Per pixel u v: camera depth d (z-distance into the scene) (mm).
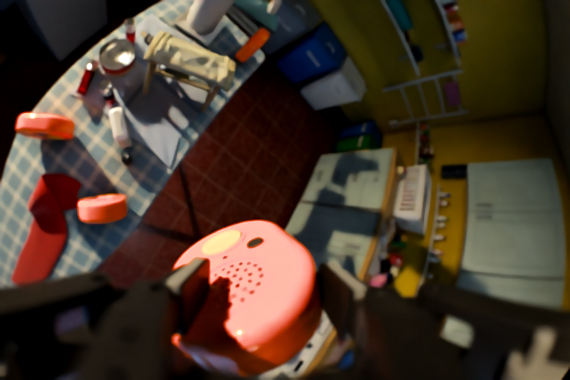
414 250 1151
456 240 913
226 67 336
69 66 824
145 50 389
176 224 1211
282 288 69
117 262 957
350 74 1537
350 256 1018
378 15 1128
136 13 1065
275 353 51
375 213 1107
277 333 53
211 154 1389
